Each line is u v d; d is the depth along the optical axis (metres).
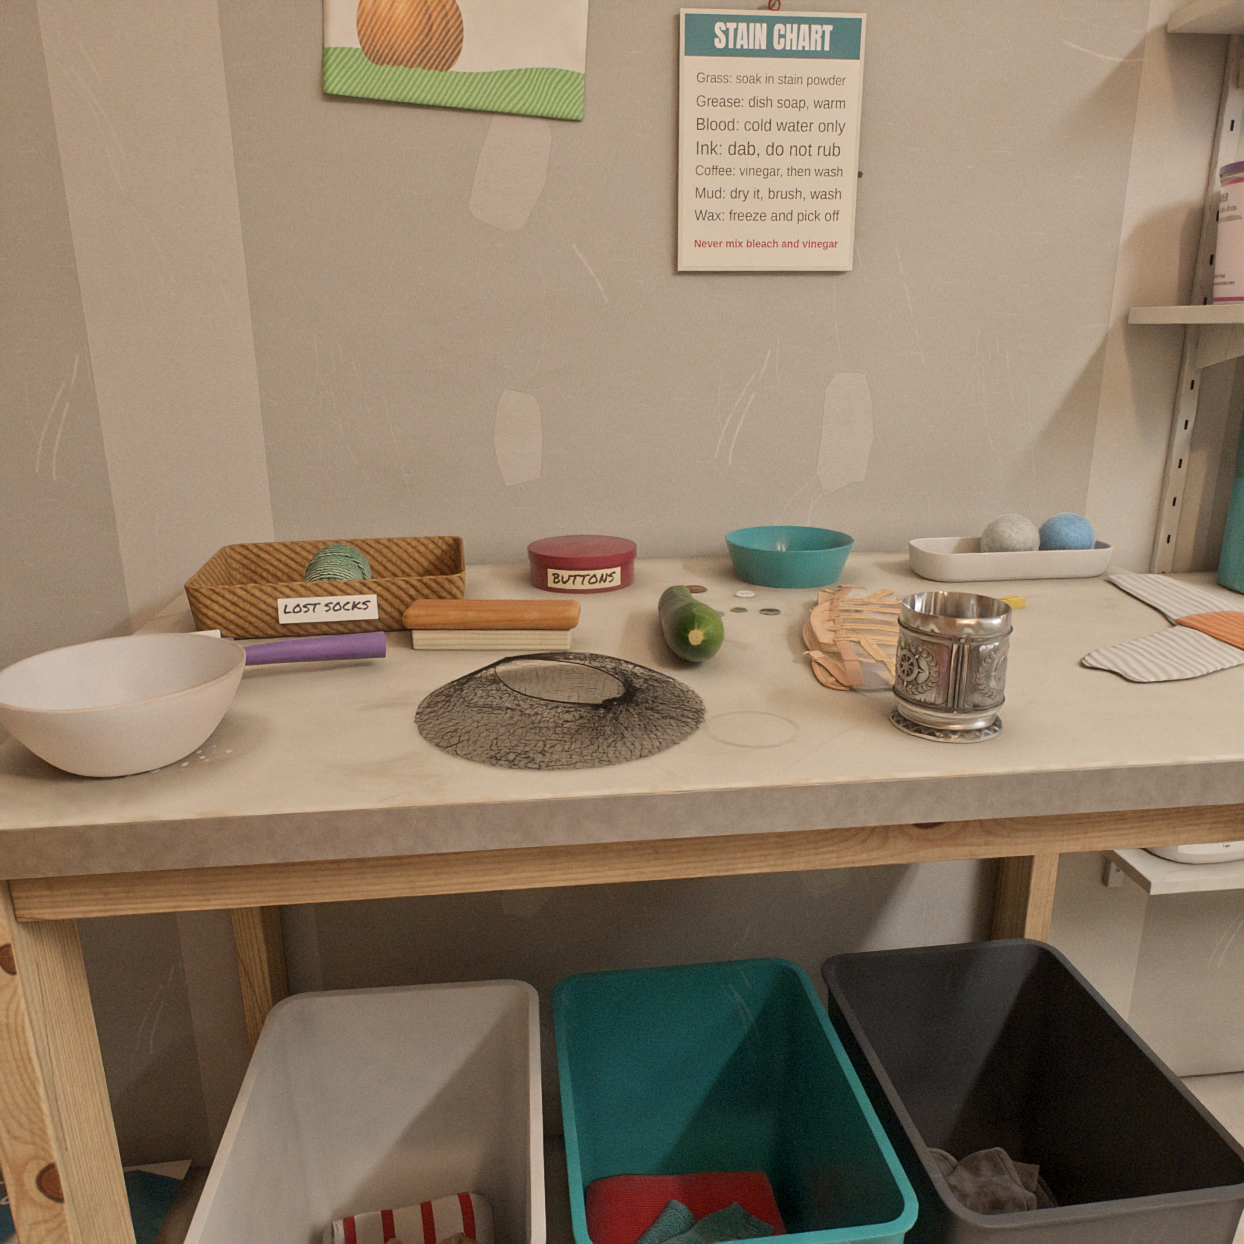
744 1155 1.286
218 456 1.182
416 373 1.181
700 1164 1.281
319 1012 1.168
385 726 0.742
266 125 1.090
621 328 1.193
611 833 0.644
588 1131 1.247
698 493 1.261
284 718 0.758
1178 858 1.278
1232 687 0.810
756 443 1.251
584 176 1.141
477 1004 1.186
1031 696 0.793
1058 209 1.211
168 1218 1.394
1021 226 1.212
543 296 1.173
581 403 1.213
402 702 0.789
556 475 1.234
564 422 1.217
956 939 1.500
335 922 1.374
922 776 0.660
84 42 1.048
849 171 1.162
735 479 1.261
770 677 0.840
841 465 1.271
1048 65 1.163
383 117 1.101
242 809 0.616
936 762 0.675
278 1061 1.124
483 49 1.092
